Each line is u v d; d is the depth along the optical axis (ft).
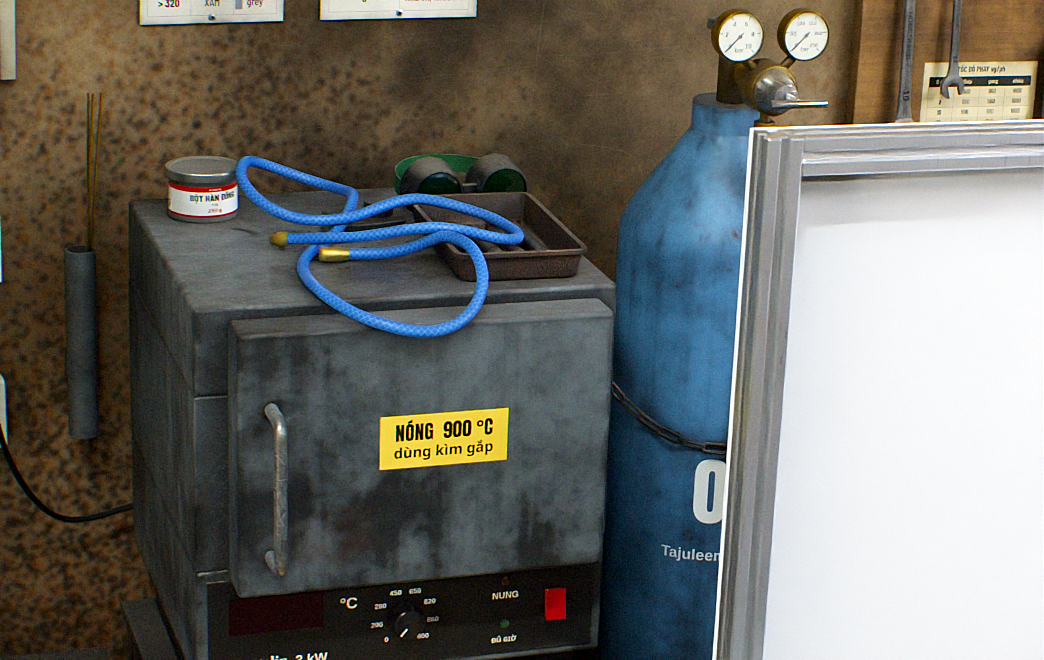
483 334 6.973
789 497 6.282
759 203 5.884
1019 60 9.060
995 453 6.497
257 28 7.978
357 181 8.295
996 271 6.308
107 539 8.357
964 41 8.941
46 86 7.759
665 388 8.125
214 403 6.891
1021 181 6.248
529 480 7.187
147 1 7.788
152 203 7.792
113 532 8.357
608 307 7.286
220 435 6.930
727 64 8.038
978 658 6.705
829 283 6.120
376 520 7.033
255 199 7.489
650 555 8.333
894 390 6.302
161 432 7.465
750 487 6.108
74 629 8.416
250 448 6.804
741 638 6.248
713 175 8.003
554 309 7.096
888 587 6.502
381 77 8.206
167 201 7.826
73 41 7.746
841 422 6.270
